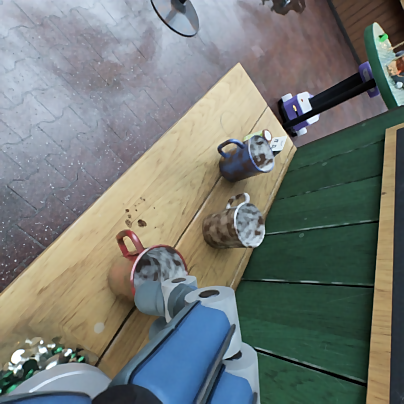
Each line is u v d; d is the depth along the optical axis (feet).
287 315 1.241
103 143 4.561
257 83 8.413
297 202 1.861
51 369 0.574
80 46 4.682
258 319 1.338
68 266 1.075
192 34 6.716
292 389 0.987
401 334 0.855
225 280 1.610
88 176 4.265
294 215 1.773
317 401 0.905
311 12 13.557
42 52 4.225
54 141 4.042
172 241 1.425
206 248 1.569
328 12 15.617
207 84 6.758
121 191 1.297
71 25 4.656
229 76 2.118
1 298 0.919
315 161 2.120
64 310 1.033
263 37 9.408
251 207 1.478
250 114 2.195
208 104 1.872
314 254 1.406
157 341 0.275
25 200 3.634
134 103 5.162
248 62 8.335
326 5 15.666
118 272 1.067
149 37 5.813
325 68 13.030
